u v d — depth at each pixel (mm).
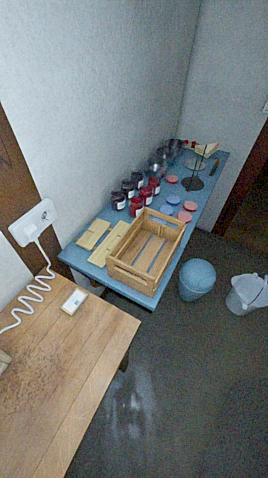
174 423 1101
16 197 521
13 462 434
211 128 1373
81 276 1042
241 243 1913
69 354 557
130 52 697
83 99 592
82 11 491
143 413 1123
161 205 976
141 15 678
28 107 460
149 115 1006
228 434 907
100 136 729
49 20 434
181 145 1321
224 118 1299
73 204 747
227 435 910
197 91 1274
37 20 414
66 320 615
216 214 1820
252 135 1287
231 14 1013
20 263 626
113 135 799
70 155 634
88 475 986
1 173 462
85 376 525
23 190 531
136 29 681
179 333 1391
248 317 1468
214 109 1293
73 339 581
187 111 1376
